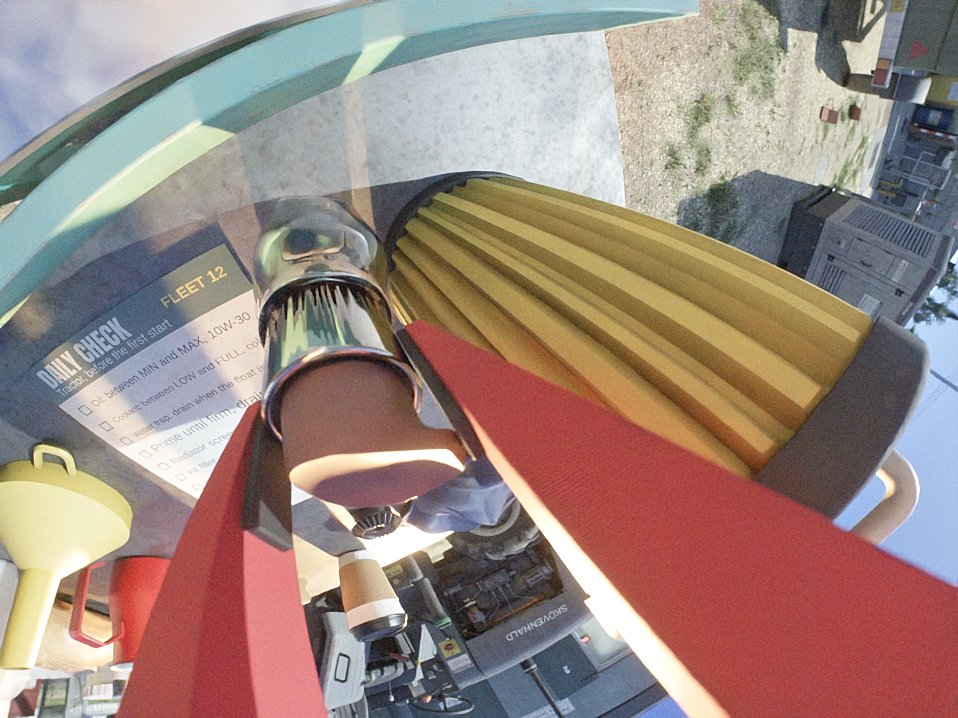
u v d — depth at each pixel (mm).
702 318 51
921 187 3380
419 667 1769
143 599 167
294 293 60
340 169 125
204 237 114
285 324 52
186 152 74
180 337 131
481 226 108
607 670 2577
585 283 73
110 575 190
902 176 2740
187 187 98
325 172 123
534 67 127
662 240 69
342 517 290
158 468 163
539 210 103
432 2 58
